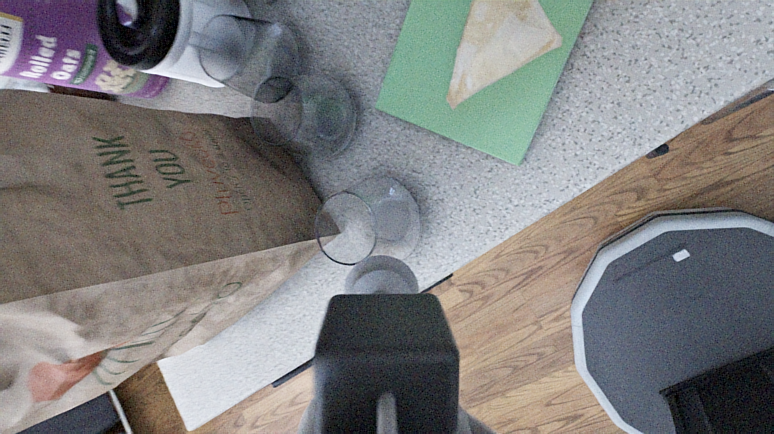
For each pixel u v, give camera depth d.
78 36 0.524
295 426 1.801
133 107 0.412
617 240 1.044
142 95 0.647
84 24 0.528
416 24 0.457
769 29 0.338
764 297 0.872
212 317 0.518
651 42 0.372
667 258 0.939
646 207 1.167
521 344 1.349
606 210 1.212
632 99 0.382
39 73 0.522
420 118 0.463
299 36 0.537
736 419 0.761
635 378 0.986
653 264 0.952
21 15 0.474
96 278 0.303
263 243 0.424
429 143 0.471
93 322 0.324
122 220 0.332
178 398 0.701
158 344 0.454
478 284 1.397
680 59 0.364
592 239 1.234
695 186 1.115
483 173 0.447
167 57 0.491
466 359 1.435
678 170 1.128
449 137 0.451
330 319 0.107
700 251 0.912
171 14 0.466
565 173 0.411
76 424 2.037
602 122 0.394
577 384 1.283
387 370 0.092
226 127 0.477
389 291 0.244
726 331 0.903
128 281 0.320
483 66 0.417
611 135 0.391
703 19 0.355
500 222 0.443
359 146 0.511
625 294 0.981
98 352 0.385
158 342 0.452
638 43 0.377
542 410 1.336
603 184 1.210
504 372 1.380
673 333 0.946
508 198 0.438
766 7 0.338
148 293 0.344
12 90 0.339
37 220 0.296
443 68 0.448
